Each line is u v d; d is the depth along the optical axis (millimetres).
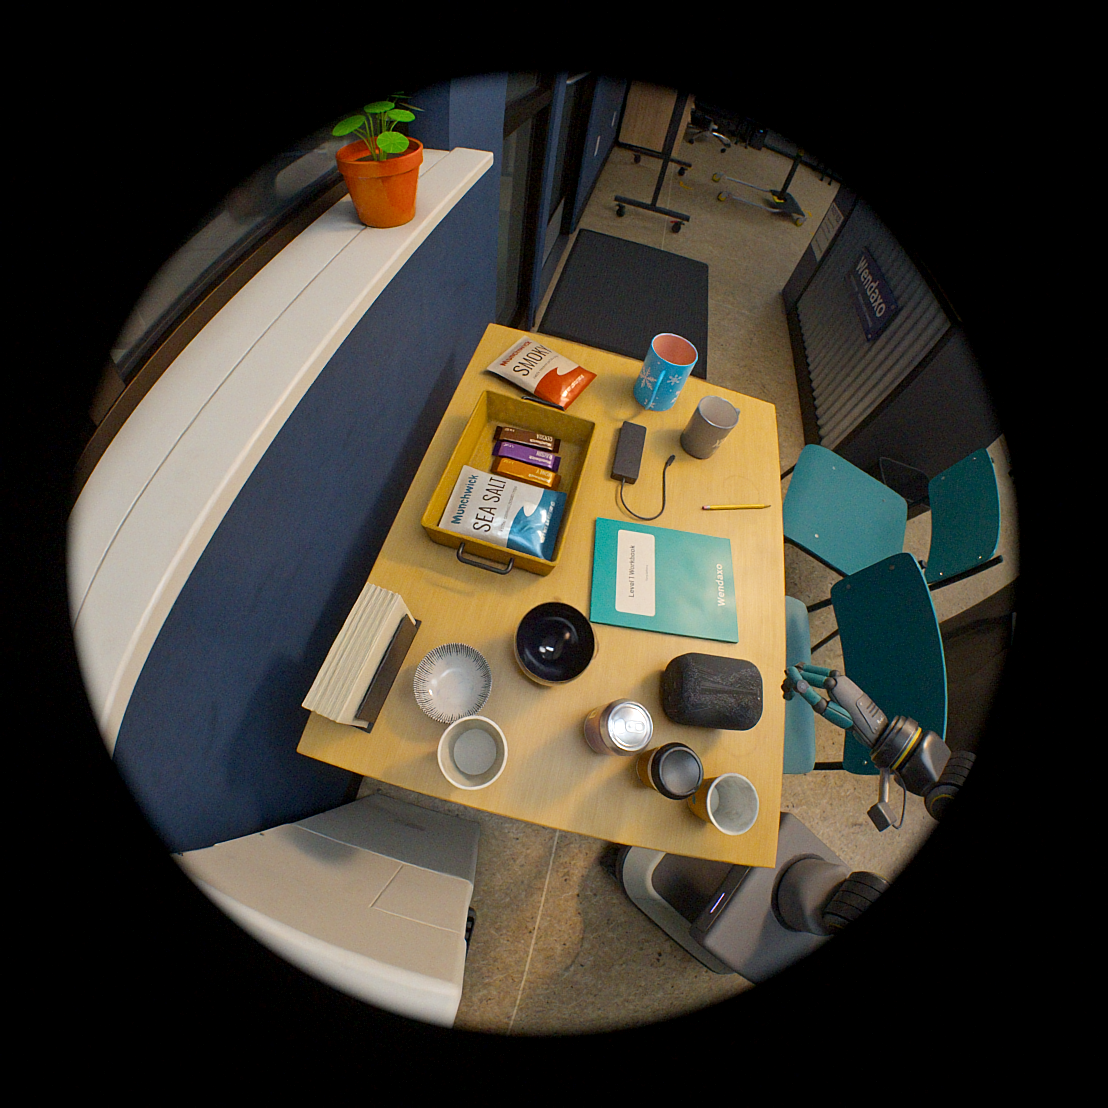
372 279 452
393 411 778
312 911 349
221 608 449
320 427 559
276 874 401
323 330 406
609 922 1055
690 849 531
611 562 694
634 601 669
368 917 382
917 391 1326
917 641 701
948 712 1216
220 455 330
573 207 2337
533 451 761
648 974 997
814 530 1146
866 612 830
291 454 511
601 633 649
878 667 773
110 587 270
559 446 781
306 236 483
